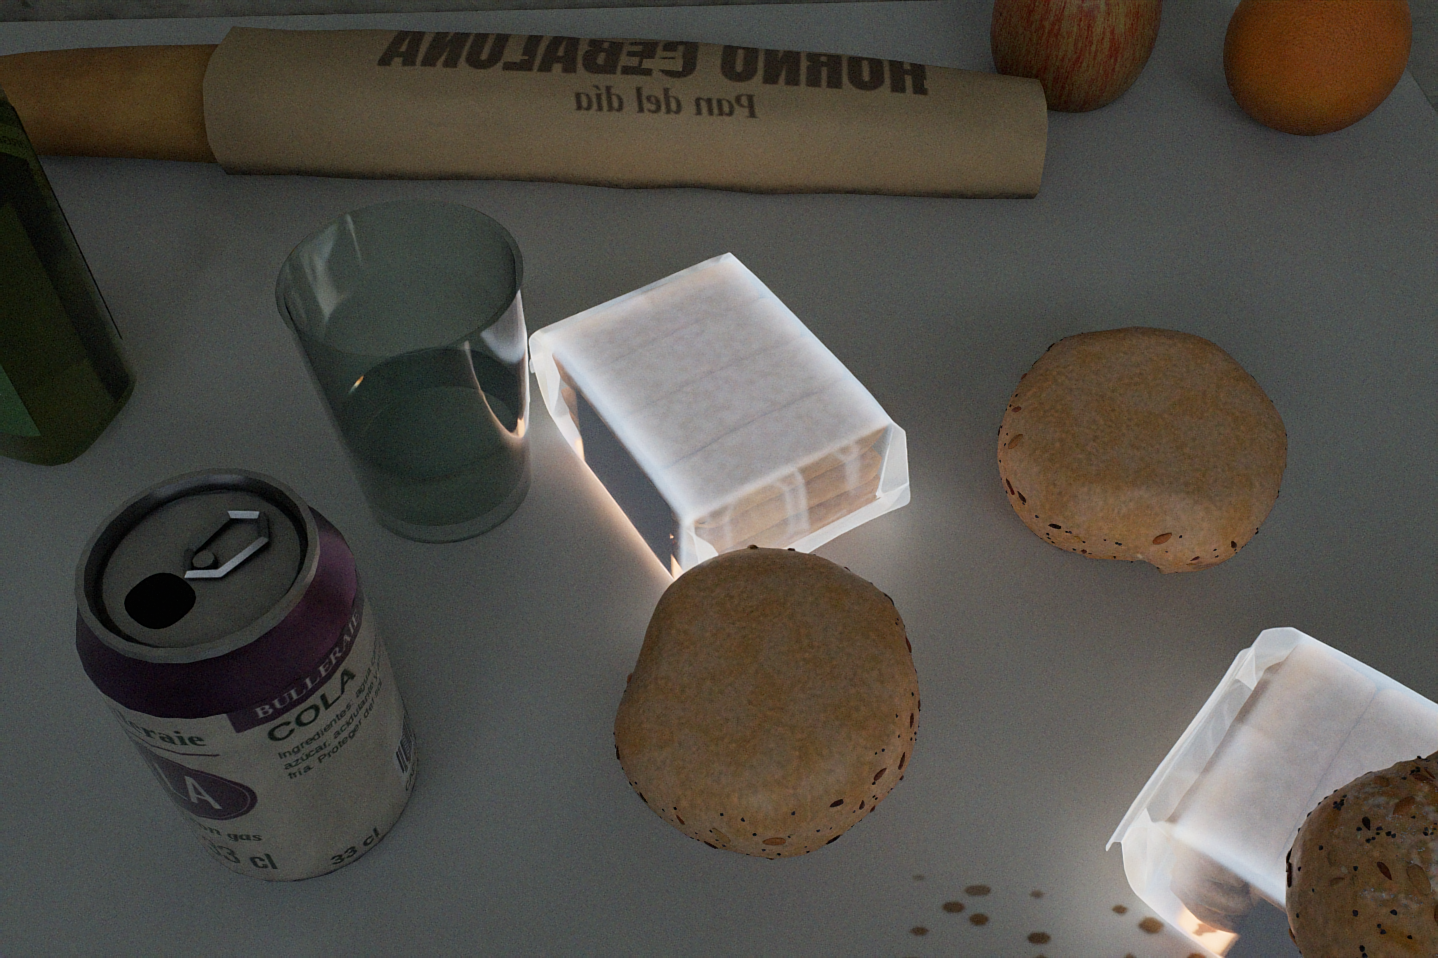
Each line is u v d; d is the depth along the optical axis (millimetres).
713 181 562
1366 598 443
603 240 561
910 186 558
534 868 382
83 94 563
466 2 678
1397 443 488
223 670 299
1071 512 419
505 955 366
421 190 583
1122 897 377
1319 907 299
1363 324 529
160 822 391
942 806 395
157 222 569
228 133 556
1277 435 429
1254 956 352
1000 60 615
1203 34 664
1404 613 439
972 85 557
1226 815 344
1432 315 532
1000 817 392
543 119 546
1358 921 290
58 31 665
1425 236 564
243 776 324
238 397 502
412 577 448
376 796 363
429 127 551
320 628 311
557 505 469
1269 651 430
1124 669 425
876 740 350
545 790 398
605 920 372
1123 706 417
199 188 584
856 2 684
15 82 569
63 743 408
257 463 481
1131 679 423
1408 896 286
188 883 379
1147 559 428
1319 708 364
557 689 420
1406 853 291
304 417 496
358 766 348
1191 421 427
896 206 576
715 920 372
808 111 543
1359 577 449
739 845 354
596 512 467
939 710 416
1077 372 435
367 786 357
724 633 376
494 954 366
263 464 481
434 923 372
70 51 583
